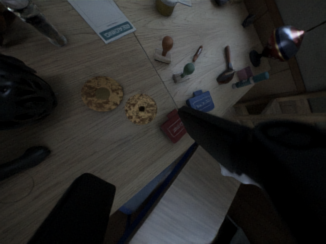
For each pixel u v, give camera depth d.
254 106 0.640
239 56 0.362
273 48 0.300
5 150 0.126
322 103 0.383
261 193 0.961
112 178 0.175
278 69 0.444
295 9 0.322
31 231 0.129
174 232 0.256
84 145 0.163
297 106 0.448
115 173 0.178
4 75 0.083
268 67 0.453
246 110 0.697
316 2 0.284
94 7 0.182
